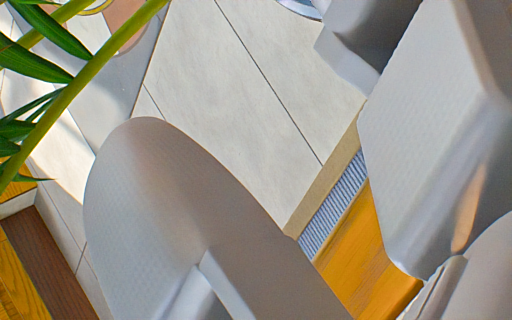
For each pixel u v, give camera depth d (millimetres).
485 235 96
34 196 3237
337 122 1908
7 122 838
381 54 154
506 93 116
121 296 182
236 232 177
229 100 2169
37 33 989
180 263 173
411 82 130
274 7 1935
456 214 119
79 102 2745
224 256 171
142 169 184
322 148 1972
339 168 1946
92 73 889
